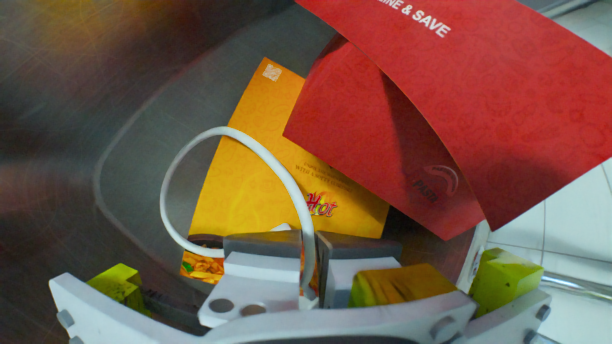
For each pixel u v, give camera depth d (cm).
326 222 19.1
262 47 22.4
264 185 16.3
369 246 5.9
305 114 9.7
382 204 23.2
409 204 13.5
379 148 10.5
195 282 17.7
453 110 5.1
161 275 14.4
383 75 7.7
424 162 10.7
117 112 12.0
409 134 9.6
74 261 6.4
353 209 20.8
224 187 14.7
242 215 15.3
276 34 23.3
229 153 14.9
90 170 11.8
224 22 16.5
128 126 14.7
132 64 10.0
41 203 5.8
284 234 8.3
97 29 5.2
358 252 5.8
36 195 5.5
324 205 19.1
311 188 18.4
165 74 15.4
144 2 6.6
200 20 13.1
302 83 18.2
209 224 14.0
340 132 10.2
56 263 5.1
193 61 18.0
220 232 14.3
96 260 8.3
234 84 20.8
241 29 20.6
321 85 8.5
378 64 7.4
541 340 6.0
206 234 13.8
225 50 20.0
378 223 22.8
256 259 5.4
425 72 5.8
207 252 12.8
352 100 8.8
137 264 12.5
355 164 11.5
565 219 12.2
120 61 8.6
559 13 24.9
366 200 21.8
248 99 15.7
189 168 18.4
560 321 7.3
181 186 17.9
